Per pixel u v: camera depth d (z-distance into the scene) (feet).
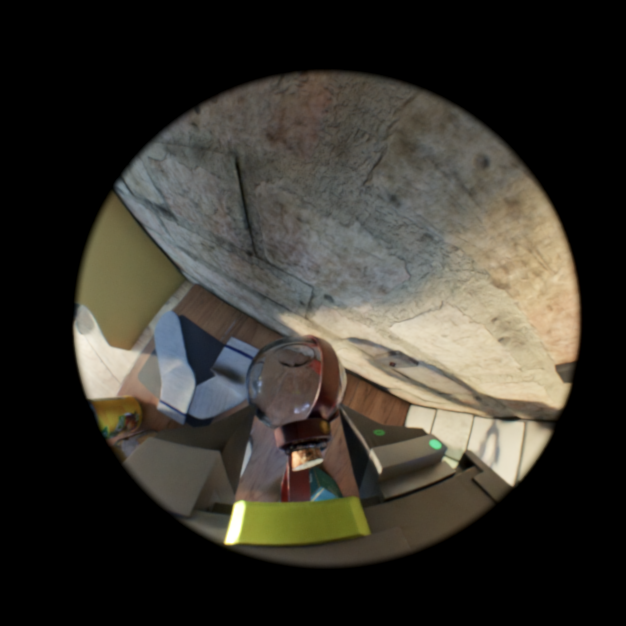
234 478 0.189
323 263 0.293
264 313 0.822
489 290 0.166
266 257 0.372
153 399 0.711
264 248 0.341
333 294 0.367
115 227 0.457
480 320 0.214
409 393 0.887
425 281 0.223
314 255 0.285
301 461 0.283
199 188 0.227
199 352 0.888
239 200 0.236
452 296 0.213
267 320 0.920
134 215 0.522
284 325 0.841
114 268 0.547
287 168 0.166
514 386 0.284
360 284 0.294
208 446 0.172
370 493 0.175
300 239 0.264
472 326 0.229
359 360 0.723
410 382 0.689
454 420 0.704
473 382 0.386
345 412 0.337
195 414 0.750
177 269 1.007
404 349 0.441
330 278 0.322
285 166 0.164
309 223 0.226
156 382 0.746
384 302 0.311
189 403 0.754
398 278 0.239
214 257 0.492
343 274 0.293
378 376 0.863
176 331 0.876
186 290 1.119
